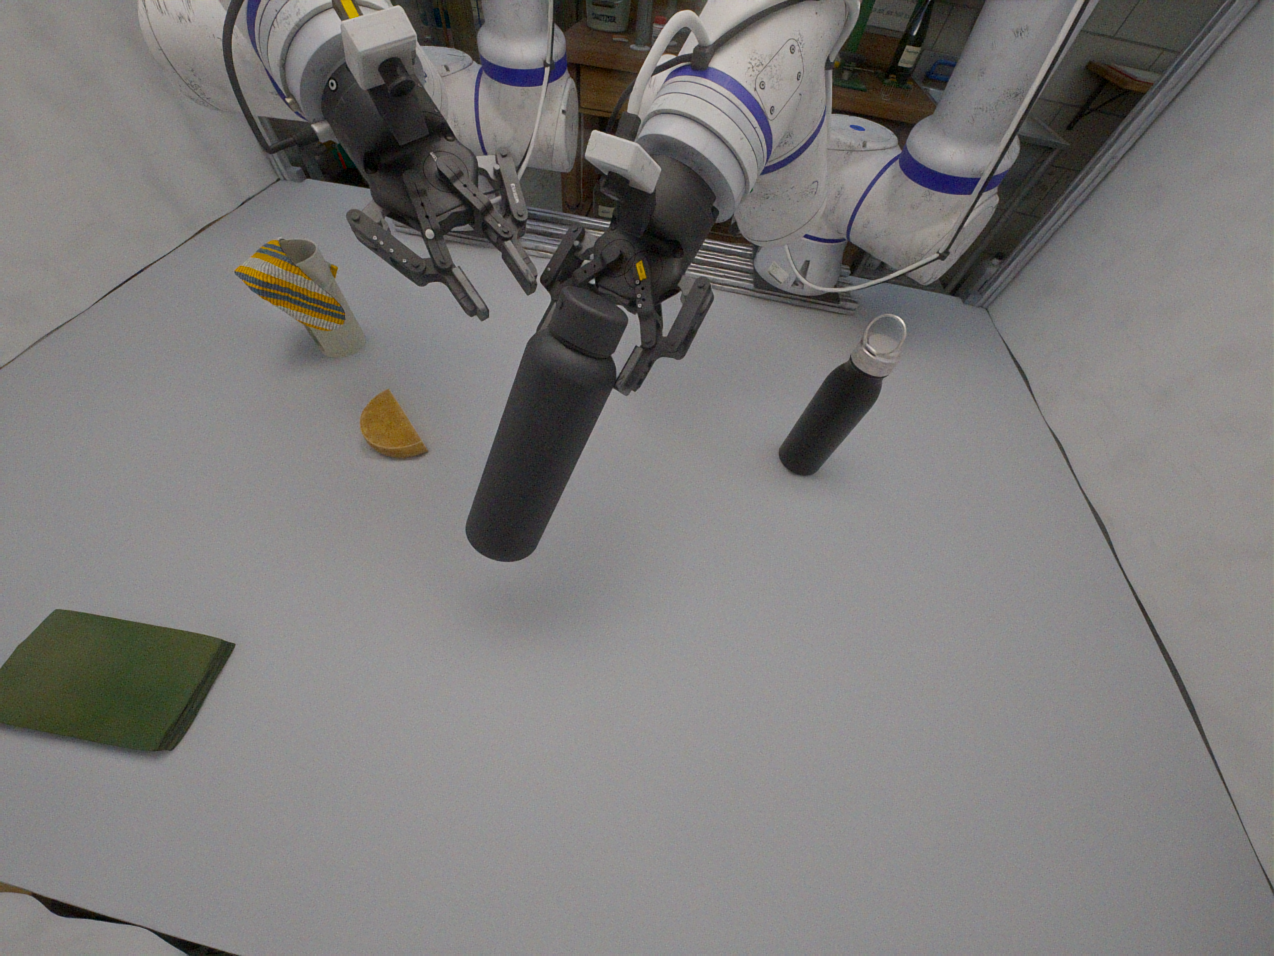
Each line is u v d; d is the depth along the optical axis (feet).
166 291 2.660
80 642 1.468
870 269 6.807
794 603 1.855
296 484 1.974
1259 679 1.560
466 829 1.337
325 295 2.117
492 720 1.514
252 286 1.973
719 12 0.909
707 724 1.564
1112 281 2.426
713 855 1.351
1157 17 5.020
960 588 1.961
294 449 2.081
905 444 2.451
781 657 1.721
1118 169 2.483
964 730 1.618
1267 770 1.473
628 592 1.822
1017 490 2.328
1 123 2.040
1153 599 1.948
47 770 1.313
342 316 2.226
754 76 0.901
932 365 2.894
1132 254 2.332
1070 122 5.998
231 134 3.136
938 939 1.272
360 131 0.896
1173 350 2.048
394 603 1.713
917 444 2.459
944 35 5.575
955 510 2.214
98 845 1.229
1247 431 1.726
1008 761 1.568
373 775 1.394
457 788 1.395
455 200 1.004
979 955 1.256
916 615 1.869
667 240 1.022
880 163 2.321
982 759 1.566
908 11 5.457
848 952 1.242
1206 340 1.924
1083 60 5.471
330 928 1.183
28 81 2.089
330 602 1.692
